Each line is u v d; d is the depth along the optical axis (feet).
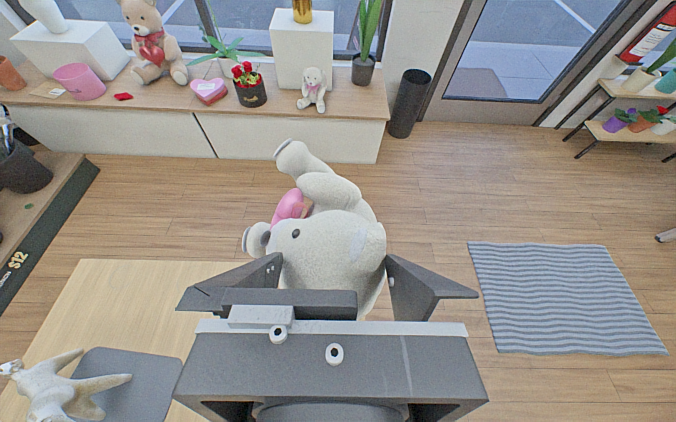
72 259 4.485
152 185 5.428
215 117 4.884
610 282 4.686
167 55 4.640
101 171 5.569
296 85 5.047
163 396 1.590
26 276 4.263
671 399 3.757
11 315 3.964
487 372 3.837
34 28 4.582
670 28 4.618
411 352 0.272
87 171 5.276
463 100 6.427
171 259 4.566
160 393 1.597
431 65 5.649
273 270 0.552
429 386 0.248
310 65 4.692
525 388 3.749
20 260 4.171
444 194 5.654
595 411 3.636
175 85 5.010
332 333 0.287
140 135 5.314
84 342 1.738
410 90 5.384
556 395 3.719
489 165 6.205
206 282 0.352
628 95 5.524
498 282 4.590
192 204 5.215
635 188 6.011
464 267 4.737
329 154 5.767
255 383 0.247
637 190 5.980
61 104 4.584
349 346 0.275
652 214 5.613
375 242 0.511
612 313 4.382
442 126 6.930
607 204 5.709
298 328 0.291
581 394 3.740
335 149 5.623
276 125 5.042
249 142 5.460
